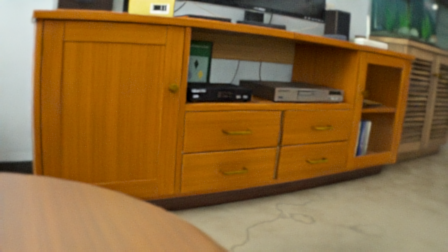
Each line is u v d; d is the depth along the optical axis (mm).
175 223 213
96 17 899
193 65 1349
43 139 909
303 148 1365
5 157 1292
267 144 1275
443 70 2026
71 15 865
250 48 1638
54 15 844
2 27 1188
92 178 1004
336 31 1564
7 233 170
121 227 200
